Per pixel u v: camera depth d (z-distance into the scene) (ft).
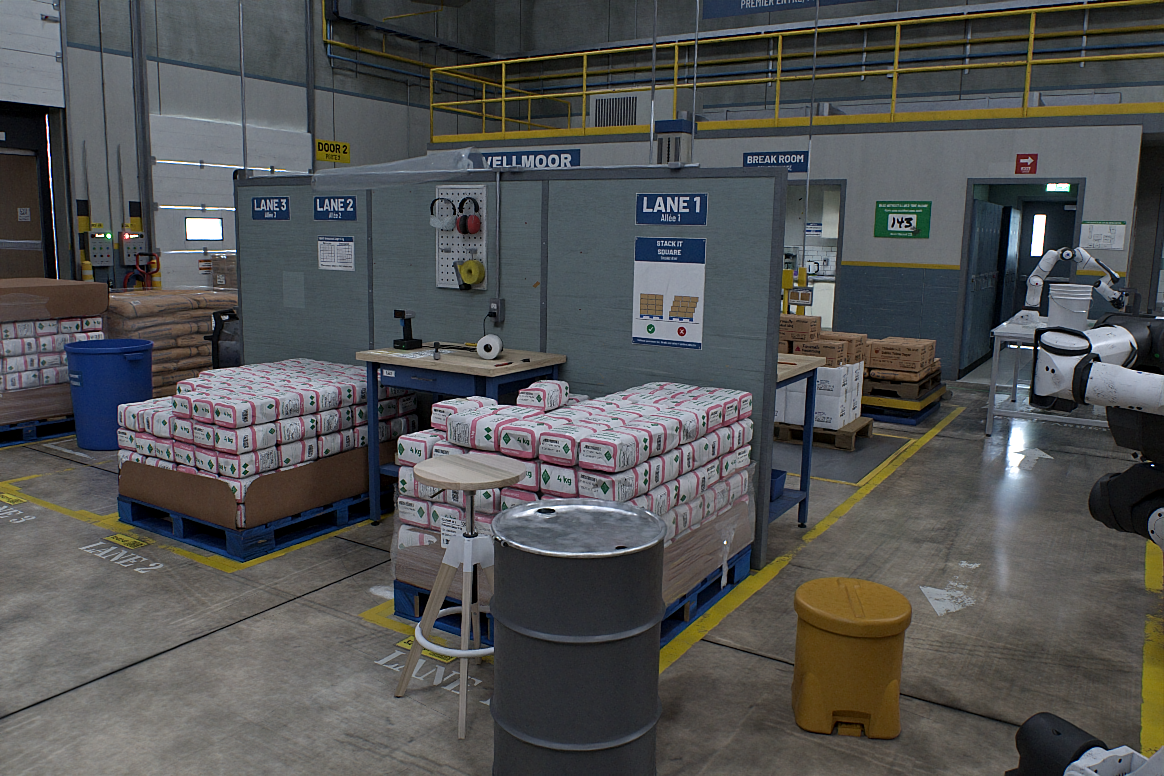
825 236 45.000
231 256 38.901
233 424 13.037
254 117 41.484
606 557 7.230
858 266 33.118
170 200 38.102
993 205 34.019
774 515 14.037
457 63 52.806
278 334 18.625
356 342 17.409
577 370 14.725
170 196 38.081
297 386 14.679
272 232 18.310
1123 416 6.128
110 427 19.576
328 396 14.475
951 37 41.607
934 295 31.808
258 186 18.359
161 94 37.481
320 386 14.647
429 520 11.177
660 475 10.478
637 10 50.036
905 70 31.449
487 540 9.265
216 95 39.683
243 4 40.292
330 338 17.790
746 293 12.970
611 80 51.448
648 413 11.260
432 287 16.173
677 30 48.918
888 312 32.754
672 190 13.381
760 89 46.876
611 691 7.457
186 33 38.112
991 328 37.678
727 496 12.392
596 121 46.036
